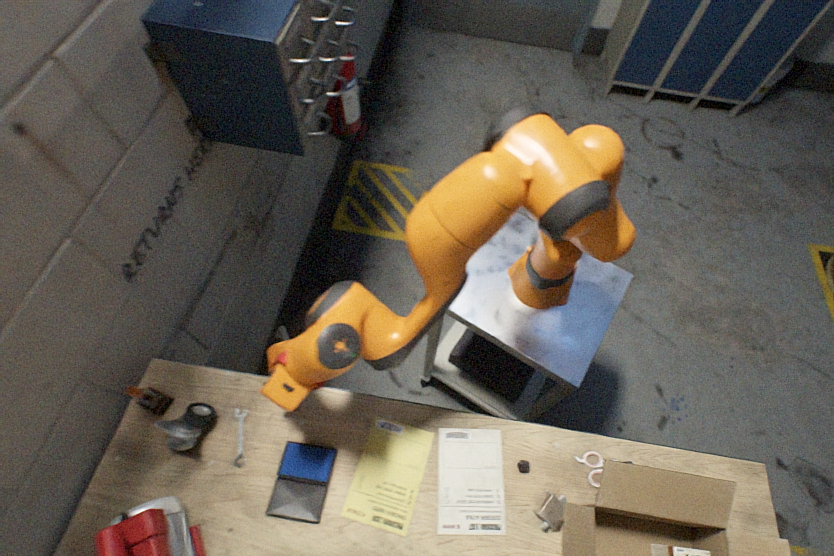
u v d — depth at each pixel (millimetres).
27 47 630
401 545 859
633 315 2144
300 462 904
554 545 878
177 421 885
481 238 587
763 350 2104
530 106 612
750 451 1868
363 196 2374
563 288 1124
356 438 948
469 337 1680
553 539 883
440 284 640
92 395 865
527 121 602
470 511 894
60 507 833
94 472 907
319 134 1071
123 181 852
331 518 872
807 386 2031
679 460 975
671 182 2591
